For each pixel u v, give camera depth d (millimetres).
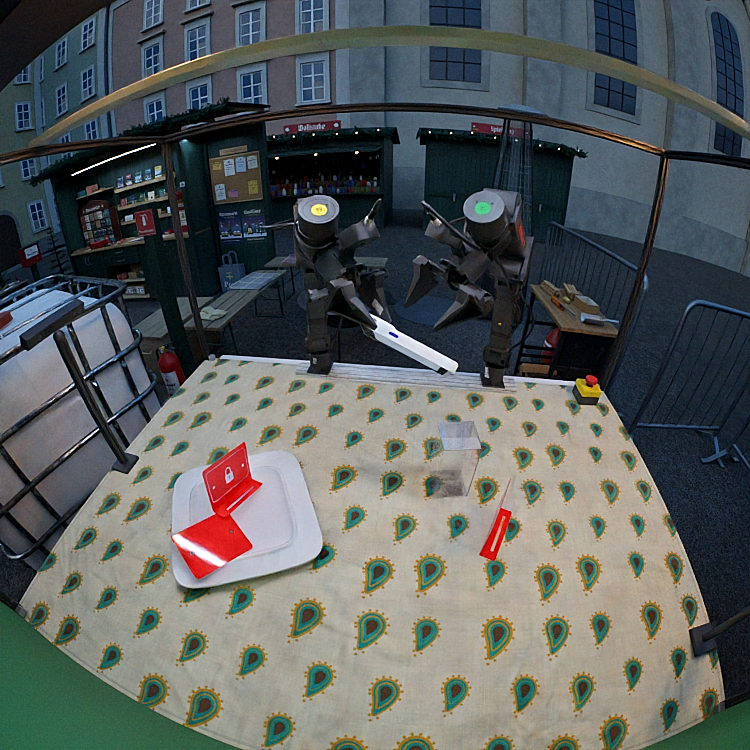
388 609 488
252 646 421
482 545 583
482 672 385
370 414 915
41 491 825
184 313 2614
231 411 921
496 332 854
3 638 163
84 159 2717
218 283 4342
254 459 742
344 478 733
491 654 408
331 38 276
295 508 641
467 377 1021
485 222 435
